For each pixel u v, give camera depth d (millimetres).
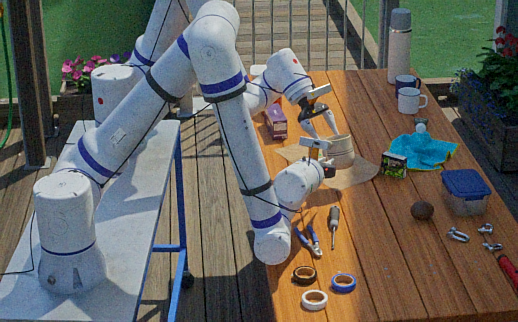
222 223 4273
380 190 2941
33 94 4641
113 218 2801
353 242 2660
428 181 2993
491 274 2487
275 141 3284
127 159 2468
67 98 4992
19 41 4509
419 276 2487
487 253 2586
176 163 3529
